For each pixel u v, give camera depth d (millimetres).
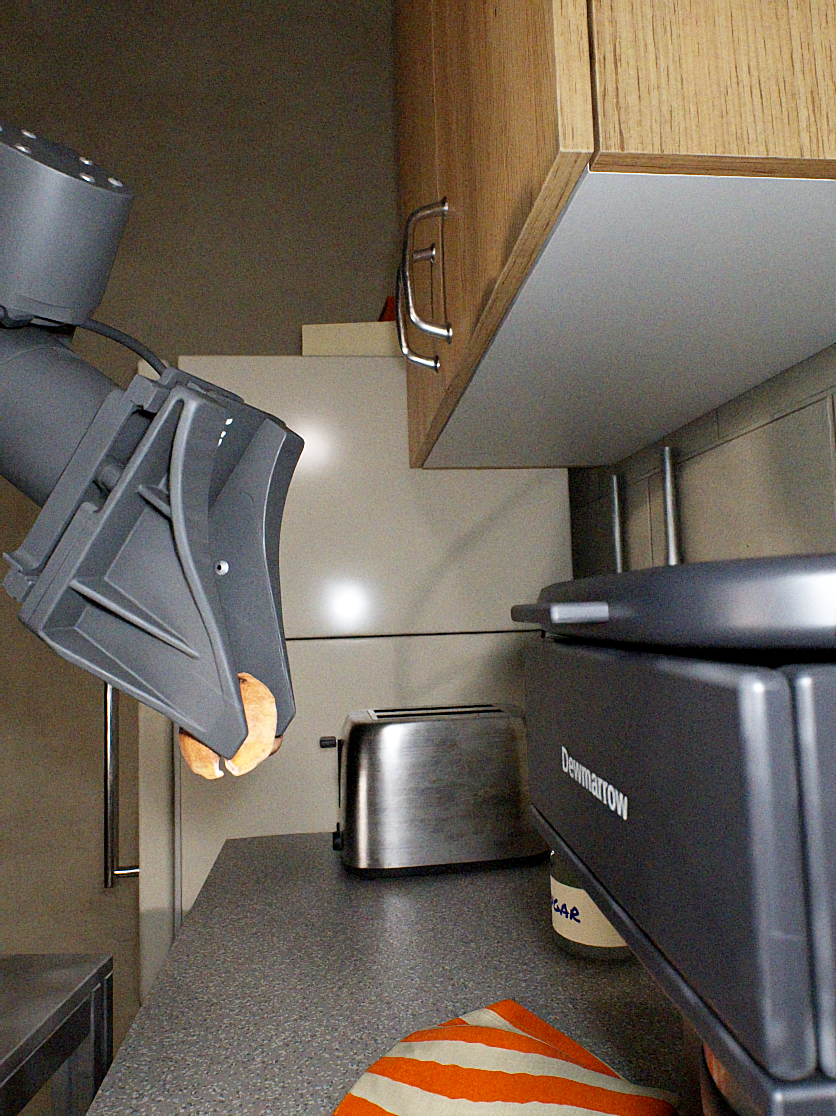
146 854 1131
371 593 1198
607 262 490
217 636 253
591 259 485
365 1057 550
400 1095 480
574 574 1426
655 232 453
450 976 668
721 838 147
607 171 387
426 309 915
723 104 379
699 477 925
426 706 1065
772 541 772
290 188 2052
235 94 2057
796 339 647
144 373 1188
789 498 742
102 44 2030
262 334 2012
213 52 2060
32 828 1852
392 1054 524
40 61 2008
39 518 259
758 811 135
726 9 384
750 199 419
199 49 2057
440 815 921
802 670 139
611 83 373
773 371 735
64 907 1845
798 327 618
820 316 596
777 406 758
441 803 923
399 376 1232
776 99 382
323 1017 607
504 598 1220
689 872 162
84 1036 675
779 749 135
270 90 2069
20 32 2009
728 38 382
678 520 985
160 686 261
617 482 1164
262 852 1038
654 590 177
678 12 381
